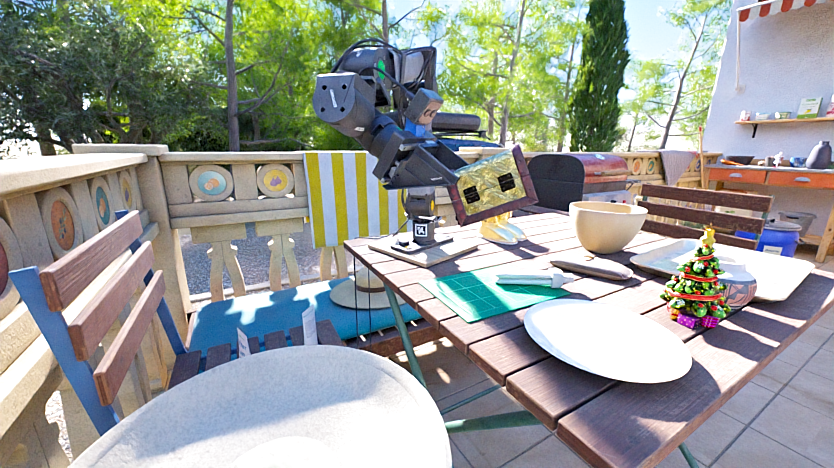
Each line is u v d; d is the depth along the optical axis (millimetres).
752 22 3531
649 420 337
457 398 1343
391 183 458
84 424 718
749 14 3163
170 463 416
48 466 546
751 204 1147
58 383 593
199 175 1396
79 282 462
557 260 752
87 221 779
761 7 3089
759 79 3536
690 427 335
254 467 430
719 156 3897
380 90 482
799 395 1380
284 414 503
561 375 402
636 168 3087
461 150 2193
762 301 585
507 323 520
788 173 3106
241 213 1477
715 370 415
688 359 404
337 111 409
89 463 371
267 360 556
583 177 1775
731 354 448
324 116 414
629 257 840
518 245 932
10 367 454
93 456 378
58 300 411
